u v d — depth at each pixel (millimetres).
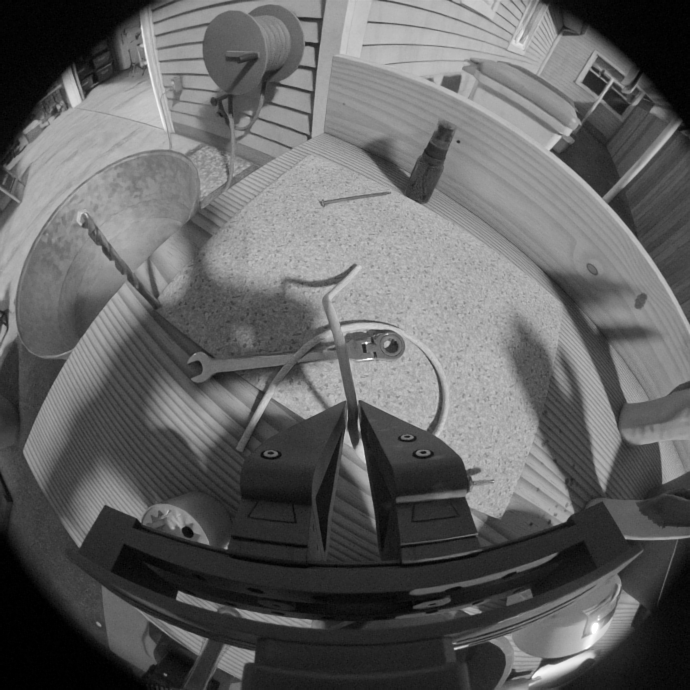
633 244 167
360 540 171
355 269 226
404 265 242
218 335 199
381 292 229
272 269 223
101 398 170
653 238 1681
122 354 185
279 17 437
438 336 224
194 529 117
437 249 254
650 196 1807
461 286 244
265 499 65
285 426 191
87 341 181
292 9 442
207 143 1392
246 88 637
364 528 175
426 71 1030
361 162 290
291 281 221
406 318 225
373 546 171
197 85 943
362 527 175
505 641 60
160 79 941
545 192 206
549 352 239
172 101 1138
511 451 202
